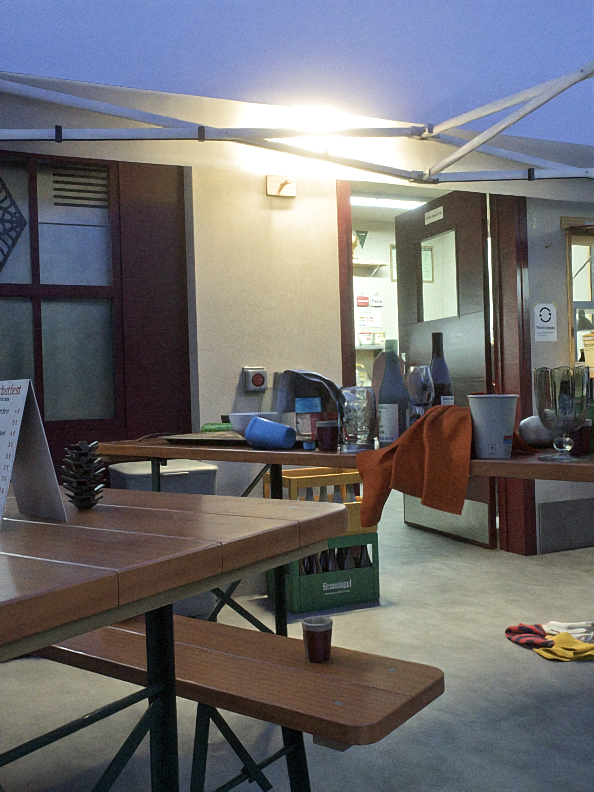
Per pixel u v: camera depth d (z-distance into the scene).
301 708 1.064
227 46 2.924
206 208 3.434
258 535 0.726
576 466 1.237
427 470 1.393
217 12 2.750
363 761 1.902
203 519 0.807
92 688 2.434
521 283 4.116
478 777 1.807
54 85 2.980
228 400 3.466
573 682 2.361
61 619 0.540
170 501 0.951
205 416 3.423
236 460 1.778
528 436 1.557
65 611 0.543
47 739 0.858
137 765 1.918
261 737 2.052
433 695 1.143
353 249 7.778
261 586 3.521
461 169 3.723
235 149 3.271
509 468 1.316
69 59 2.878
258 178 3.533
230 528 0.749
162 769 1.022
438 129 3.481
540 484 4.160
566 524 4.213
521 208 4.113
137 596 0.599
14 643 0.544
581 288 6.523
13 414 0.801
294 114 3.374
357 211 7.568
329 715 1.039
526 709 2.176
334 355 3.678
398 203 6.964
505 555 4.142
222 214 3.463
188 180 3.463
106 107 3.017
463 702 2.238
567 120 3.749
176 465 3.099
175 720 1.013
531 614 3.070
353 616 3.117
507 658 2.586
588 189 4.039
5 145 2.912
